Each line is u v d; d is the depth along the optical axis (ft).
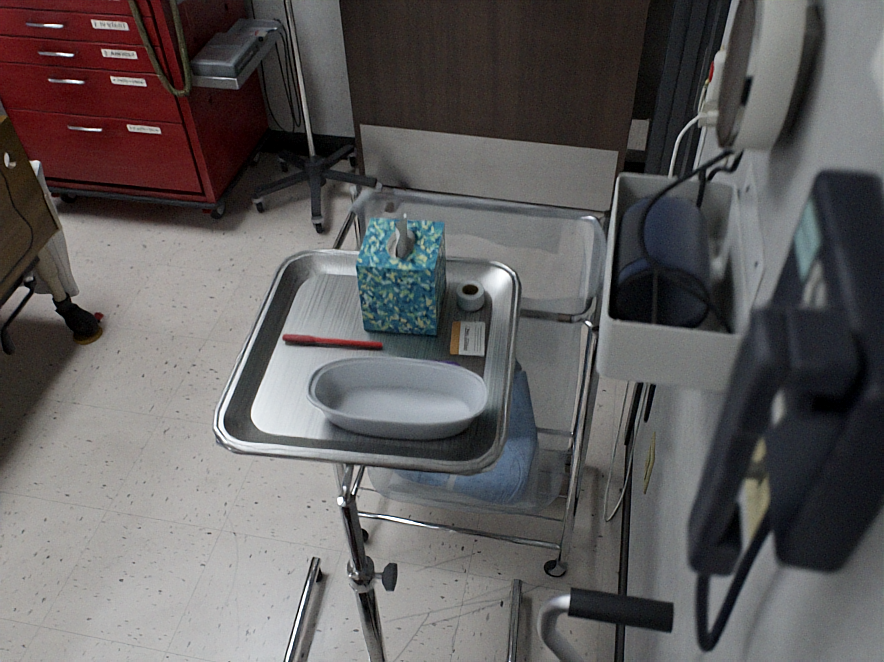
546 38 7.878
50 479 6.742
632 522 5.767
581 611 2.814
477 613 5.807
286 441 3.478
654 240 2.926
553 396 7.254
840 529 1.493
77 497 6.607
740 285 2.895
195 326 8.025
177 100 7.849
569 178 8.930
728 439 1.448
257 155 10.023
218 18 8.227
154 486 6.666
